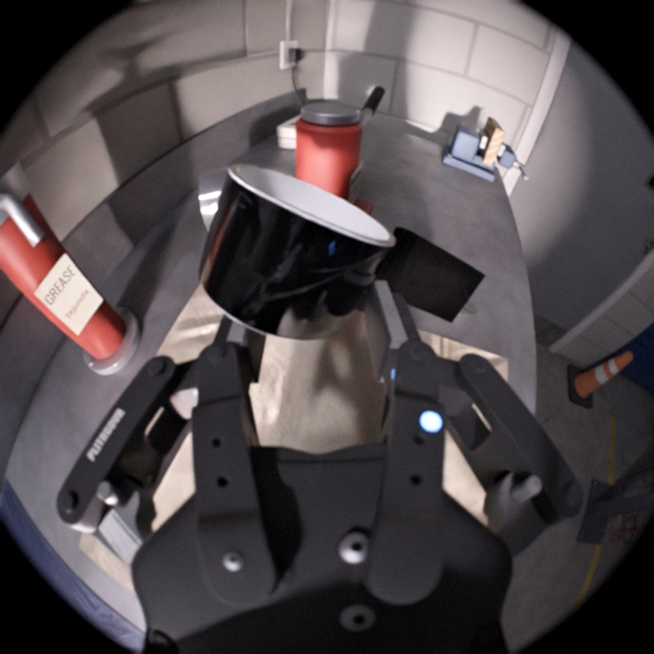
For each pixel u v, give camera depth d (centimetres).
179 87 28.7
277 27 36.7
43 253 13.1
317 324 9.0
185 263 33.8
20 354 19.1
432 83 60.1
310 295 8.0
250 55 37.1
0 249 9.0
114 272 32.9
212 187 29.3
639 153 33.2
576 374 122.6
